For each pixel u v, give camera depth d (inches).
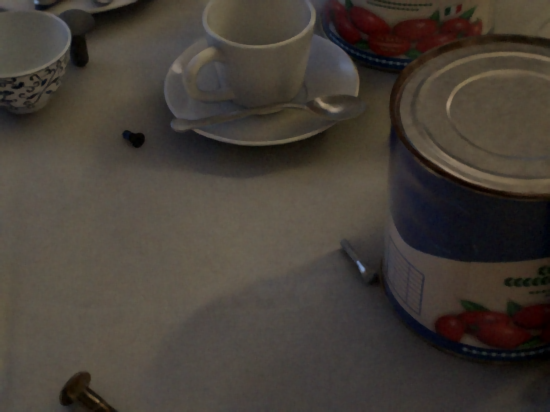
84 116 32.51
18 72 33.44
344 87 32.13
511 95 24.46
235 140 30.22
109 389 25.38
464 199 22.59
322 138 31.54
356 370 25.58
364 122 32.01
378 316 26.75
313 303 27.09
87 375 24.89
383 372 25.52
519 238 22.82
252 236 28.80
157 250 28.51
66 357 26.08
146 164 30.92
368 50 33.46
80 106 32.85
